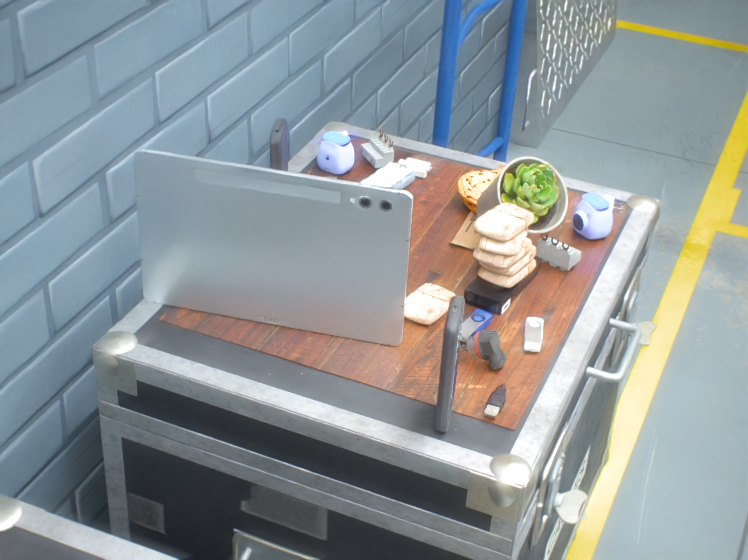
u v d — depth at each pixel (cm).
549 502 123.6
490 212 131.7
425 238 144.9
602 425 163.8
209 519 131.3
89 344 138.0
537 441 115.7
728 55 337.8
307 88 176.8
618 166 280.8
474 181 150.7
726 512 188.6
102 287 137.3
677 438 202.5
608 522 185.6
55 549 99.7
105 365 124.3
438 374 123.5
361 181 151.5
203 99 148.5
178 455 127.7
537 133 284.1
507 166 138.1
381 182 151.6
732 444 201.9
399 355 125.8
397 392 120.8
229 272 126.7
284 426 119.0
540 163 140.2
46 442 134.6
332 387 121.1
